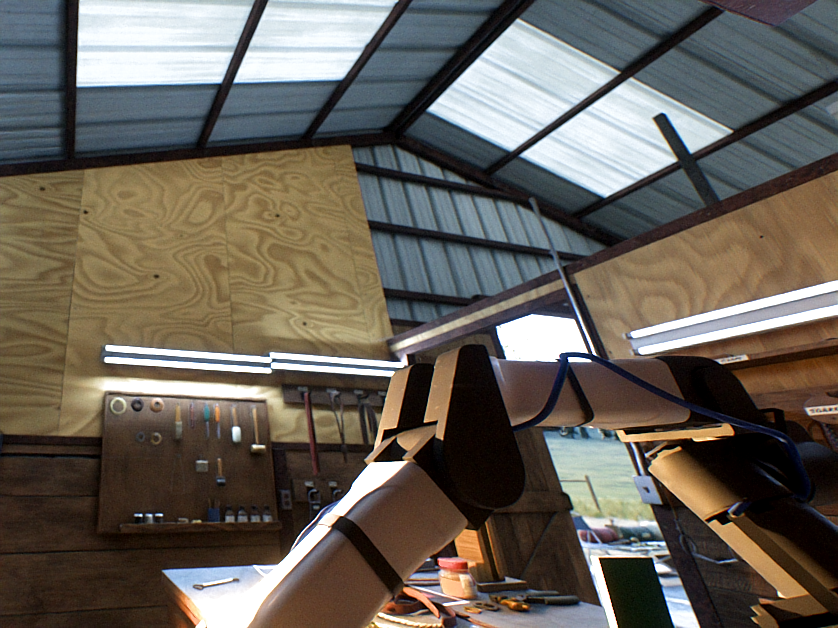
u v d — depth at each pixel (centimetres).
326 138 401.2
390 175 408.0
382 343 324.6
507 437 29.5
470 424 29.7
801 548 28.6
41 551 219.0
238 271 317.6
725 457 32.8
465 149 432.2
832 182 136.4
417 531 28.3
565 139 395.7
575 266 205.2
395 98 390.8
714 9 286.4
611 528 550.2
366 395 300.7
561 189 436.4
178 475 247.1
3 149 299.3
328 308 324.8
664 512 167.5
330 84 345.0
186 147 362.3
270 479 259.5
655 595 68.7
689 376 34.0
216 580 118.8
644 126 363.3
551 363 34.6
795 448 30.9
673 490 35.1
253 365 280.2
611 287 190.8
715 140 355.7
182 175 340.5
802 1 68.0
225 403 271.3
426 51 343.5
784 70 304.7
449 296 361.1
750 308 144.2
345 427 289.2
